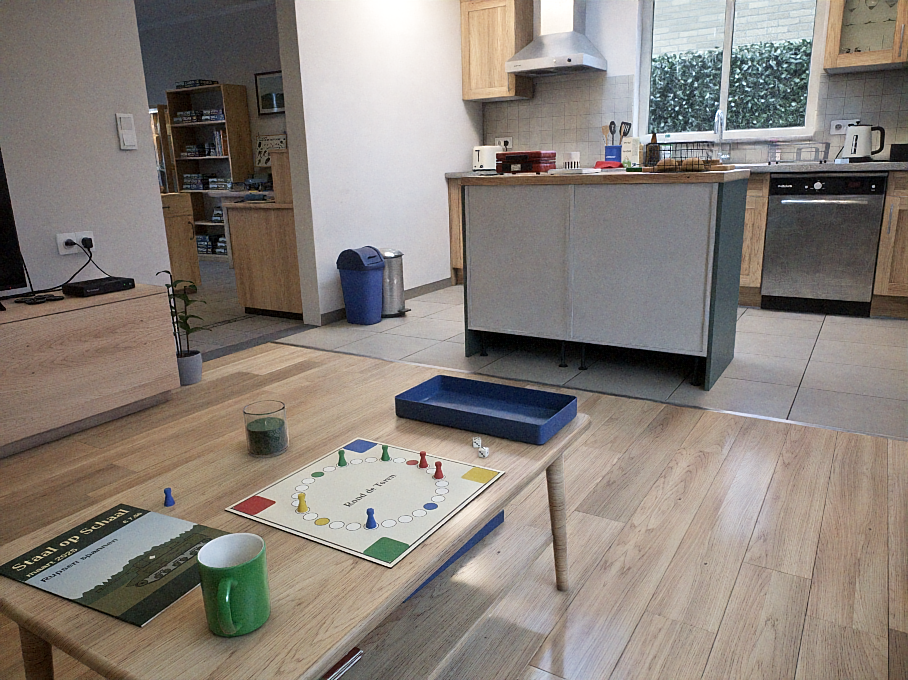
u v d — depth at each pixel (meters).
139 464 2.301
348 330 4.109
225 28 6.923
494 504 1.104
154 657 0.775
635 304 2.949
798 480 2.054
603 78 5.052
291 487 1.173
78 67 2.818
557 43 4.815
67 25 2.763
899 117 4.174
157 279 3.237
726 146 4.723
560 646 1.380
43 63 2.701
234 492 1.167
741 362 3.245
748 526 1.807
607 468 2.170
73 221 2.869
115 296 2.626
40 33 2.680
